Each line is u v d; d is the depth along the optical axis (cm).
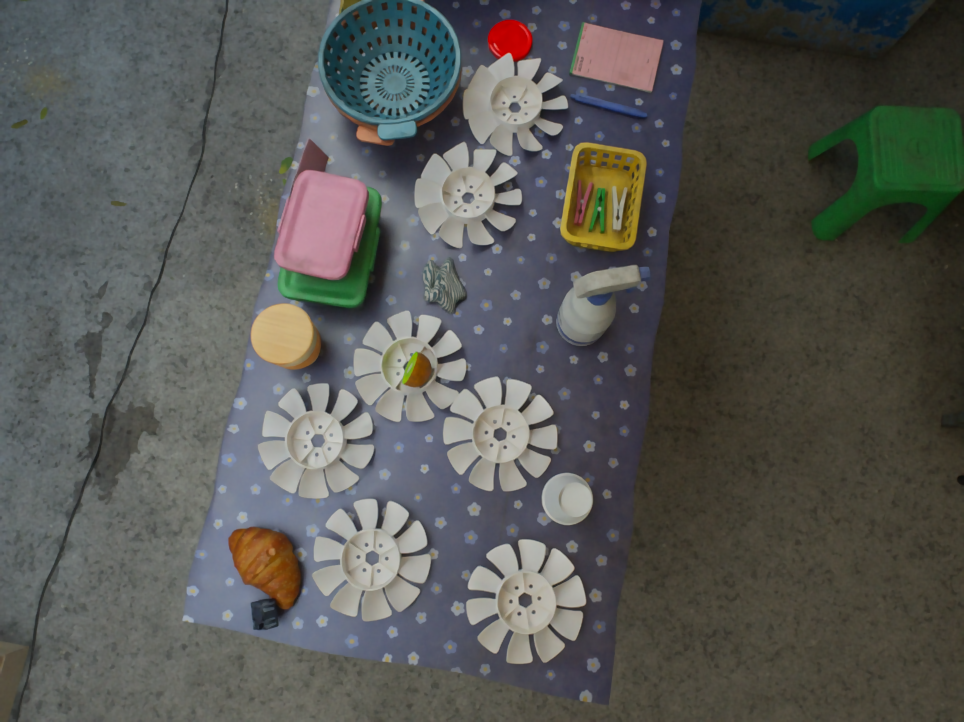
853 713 174.2
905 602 178.9
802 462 185.2
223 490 108.9
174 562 180.4
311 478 107.8
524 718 173.9
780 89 204.5
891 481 184.4
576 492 100.5
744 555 181.0
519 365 112.5
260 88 204.3
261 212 197.5
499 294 114.6
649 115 120.3
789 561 180.7
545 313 114.0
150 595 179.0
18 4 209.1
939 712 174.3
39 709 174.1
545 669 104.2
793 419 187.3
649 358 112.7
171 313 192.2
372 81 118.4
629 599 179.0
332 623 105.4
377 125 110.0
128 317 192.0
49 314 192.1
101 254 195.2
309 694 174.8
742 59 206.2
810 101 203.9
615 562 107.0
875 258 195.4
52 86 204.3
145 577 179.8
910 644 177.1
